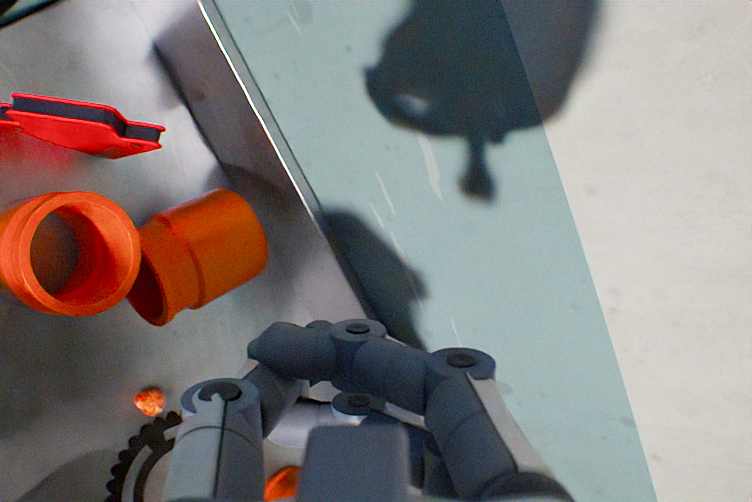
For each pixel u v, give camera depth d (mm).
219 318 536
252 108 464
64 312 356
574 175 356
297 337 177
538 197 379
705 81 281
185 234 435
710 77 279
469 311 484
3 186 412
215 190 481
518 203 391
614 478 506
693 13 266
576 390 467
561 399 484
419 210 448
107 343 466
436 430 143
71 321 446
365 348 170
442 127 390
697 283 350
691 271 347
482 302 469
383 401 186
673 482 467
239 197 475
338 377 177
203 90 485
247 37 442
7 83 412
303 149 482
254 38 438
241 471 133
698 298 355
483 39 336
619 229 360
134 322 481
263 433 169
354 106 423
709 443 419
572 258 393
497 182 391
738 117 282
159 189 495
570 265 397
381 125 419
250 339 559
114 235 398
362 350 170
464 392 142
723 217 316
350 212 495
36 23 424
